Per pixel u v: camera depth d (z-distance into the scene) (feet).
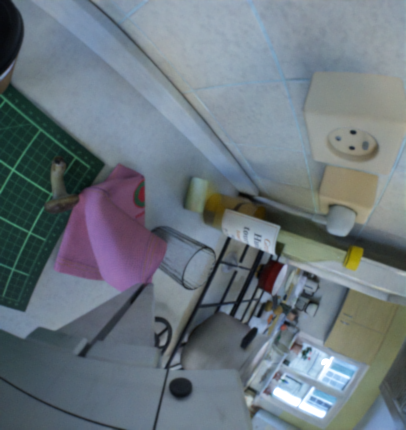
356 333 5.429
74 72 0.544
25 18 0.325
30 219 0.562
